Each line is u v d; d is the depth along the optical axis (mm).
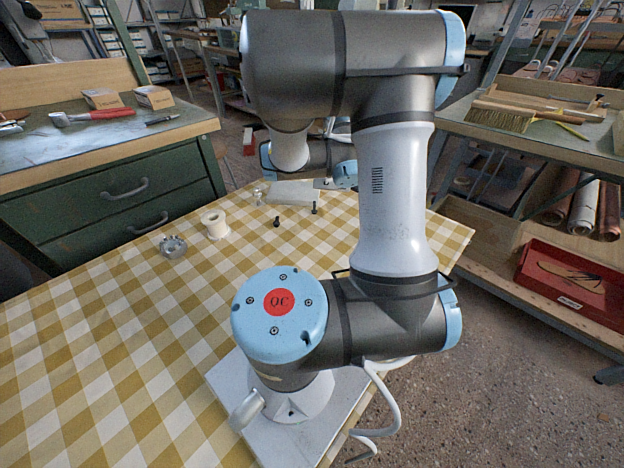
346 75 175
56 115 619
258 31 163
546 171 1957
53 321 424
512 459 834
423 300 215
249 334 191
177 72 4395
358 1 1574
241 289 222
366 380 348
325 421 314
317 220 626
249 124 2921
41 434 315
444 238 582
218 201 683
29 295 461
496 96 1007
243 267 513
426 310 219
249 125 2887
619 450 856
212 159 796
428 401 952
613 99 932
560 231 1440
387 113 189
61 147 550
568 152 688
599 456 843
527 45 1056
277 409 285
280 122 228
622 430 895
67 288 473
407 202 207
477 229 1250
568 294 979
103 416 328
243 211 651
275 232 592
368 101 194
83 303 450
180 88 4333
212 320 427
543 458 837
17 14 897
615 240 1342
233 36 2385
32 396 345
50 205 561
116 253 539
